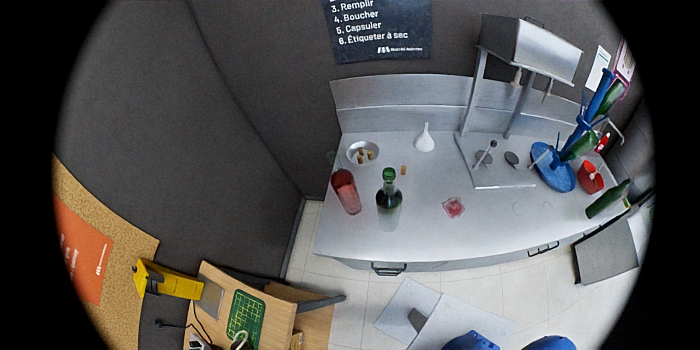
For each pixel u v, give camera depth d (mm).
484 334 256
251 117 933
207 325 344
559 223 352
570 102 395
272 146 1145
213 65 601
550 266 722
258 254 1004
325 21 488
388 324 908
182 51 389
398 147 800
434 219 543
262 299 442
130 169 260
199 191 615
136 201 282
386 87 703
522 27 178
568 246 713
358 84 710
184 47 390
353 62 632
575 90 329
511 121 601
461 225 504
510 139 698
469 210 530
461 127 727
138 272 189
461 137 751
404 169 657
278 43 564
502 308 724
